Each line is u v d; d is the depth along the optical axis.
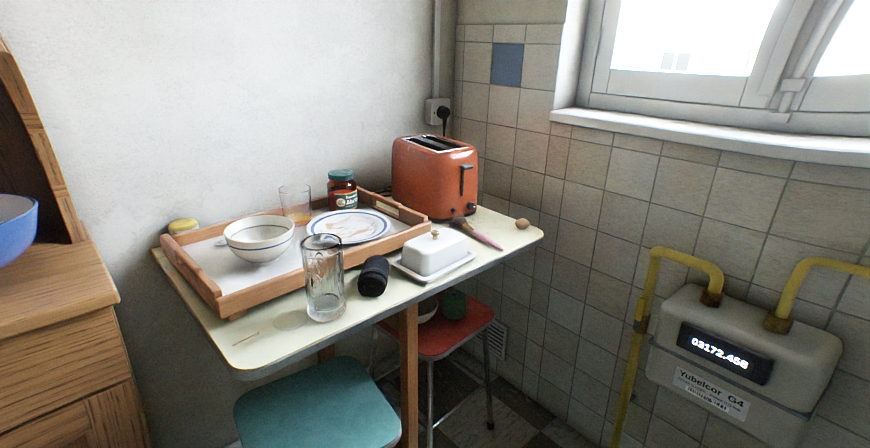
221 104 1.071
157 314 1.122
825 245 0.905
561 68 1.233
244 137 1.128
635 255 1.191
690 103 1.104
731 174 0.982
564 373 1.483
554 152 1.296
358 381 1.080
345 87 1.267
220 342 0.757
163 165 1.030
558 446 1.454
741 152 0.946
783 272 0.961
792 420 0.881
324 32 1.182
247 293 0.799
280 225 0.983
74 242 0.845
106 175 0.968
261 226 0.985
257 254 0.881
